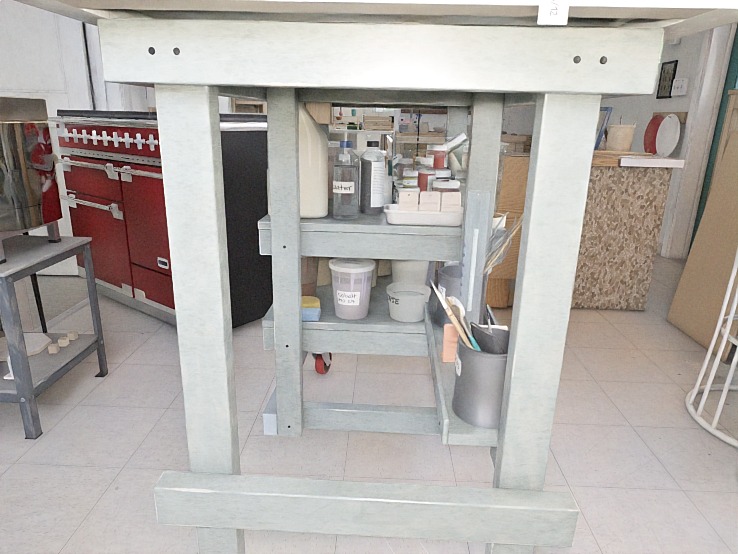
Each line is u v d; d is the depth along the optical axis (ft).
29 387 4.927
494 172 3.728
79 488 4.411
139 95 9.857
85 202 7.851
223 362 2.280
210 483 2.384
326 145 4.114
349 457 4.901
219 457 2.430
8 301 4.620
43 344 5.787
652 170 8.223
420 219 4.013
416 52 1.756
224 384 2.313
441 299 2.414
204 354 2.273
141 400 5.779
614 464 4.897
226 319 2.269
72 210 8.529
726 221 7.468
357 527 2.358
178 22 1.763
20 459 4.756
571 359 7.046
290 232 3.931
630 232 8.528
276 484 2.388
